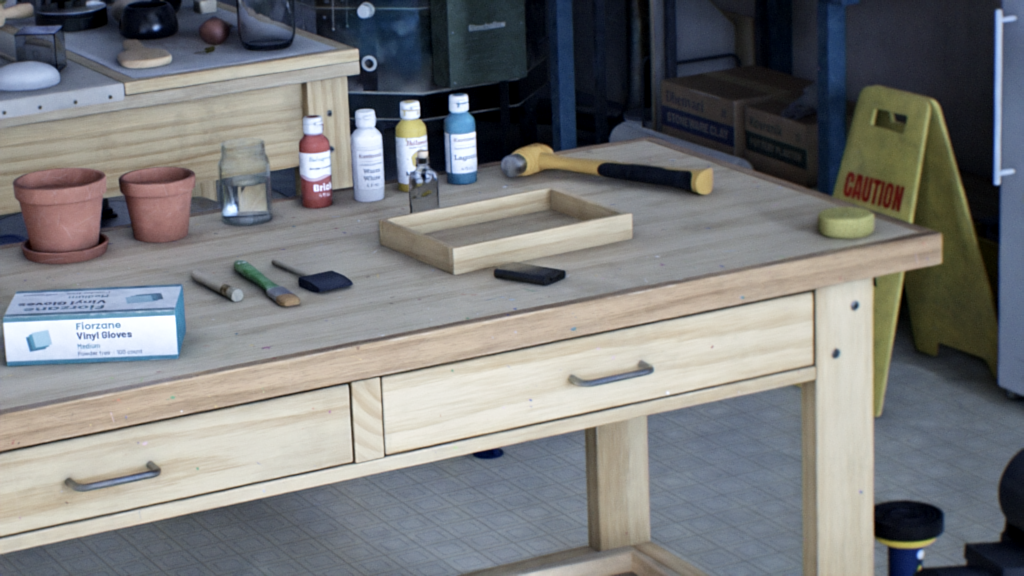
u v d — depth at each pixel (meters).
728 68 7.155
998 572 1.633
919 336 5.764
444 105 7.325
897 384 5.589
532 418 3.368
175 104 5.041
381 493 5.155
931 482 5.038
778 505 4.972
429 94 7.298
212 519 5.076
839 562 3.617
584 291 3.343
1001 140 5.275
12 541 3.110
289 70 5.073
